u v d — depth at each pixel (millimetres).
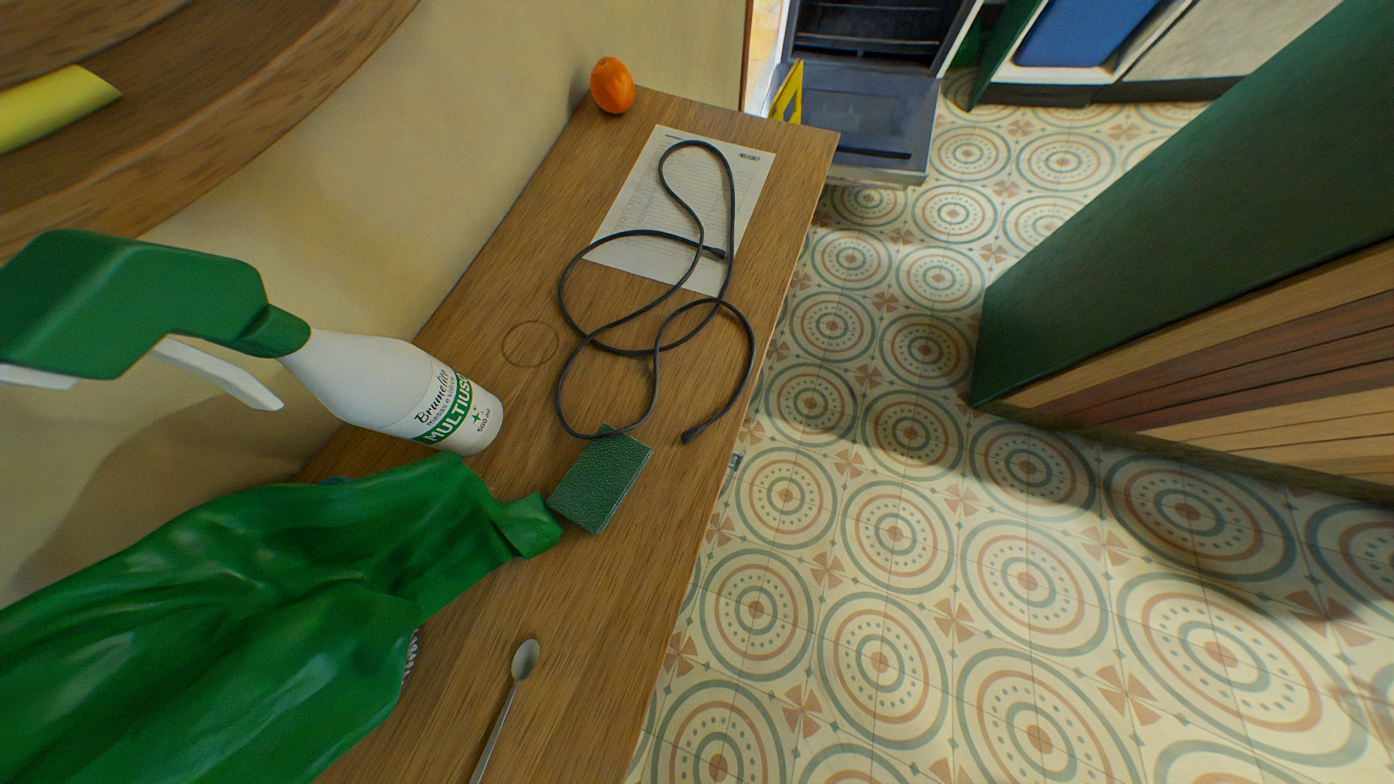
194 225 303
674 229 516
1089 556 1202
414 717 322
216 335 211
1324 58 875
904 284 1586
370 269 395
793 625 1124
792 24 1627
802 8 1720
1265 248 785
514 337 454
